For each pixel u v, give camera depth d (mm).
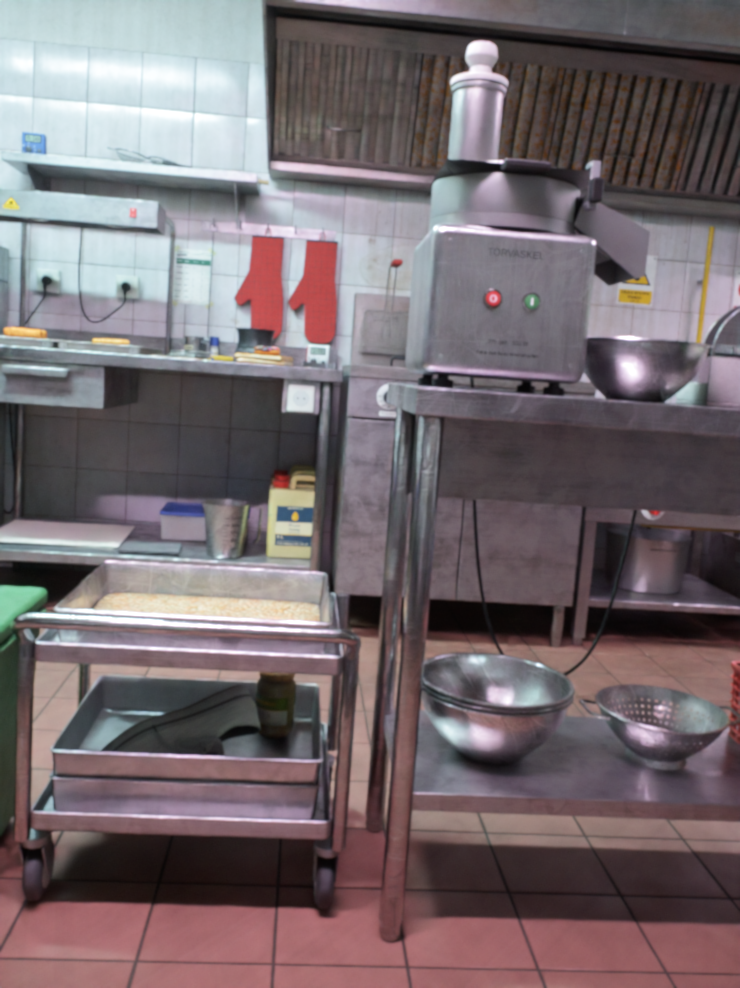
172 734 1463
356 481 2843
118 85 3348
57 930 1344
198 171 3170
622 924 1464
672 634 3273
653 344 1392
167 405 3518
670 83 3207
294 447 3574
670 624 3413
